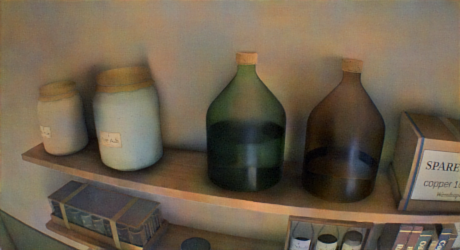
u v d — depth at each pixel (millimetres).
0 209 1536
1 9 962
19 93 1073
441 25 595
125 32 843
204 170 787
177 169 791
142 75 727
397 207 586
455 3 555
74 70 943
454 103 652
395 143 742
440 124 598
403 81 682
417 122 611
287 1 698
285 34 730
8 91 1096
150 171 779
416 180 555
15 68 1035
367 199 637
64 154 849
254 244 933
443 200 547
